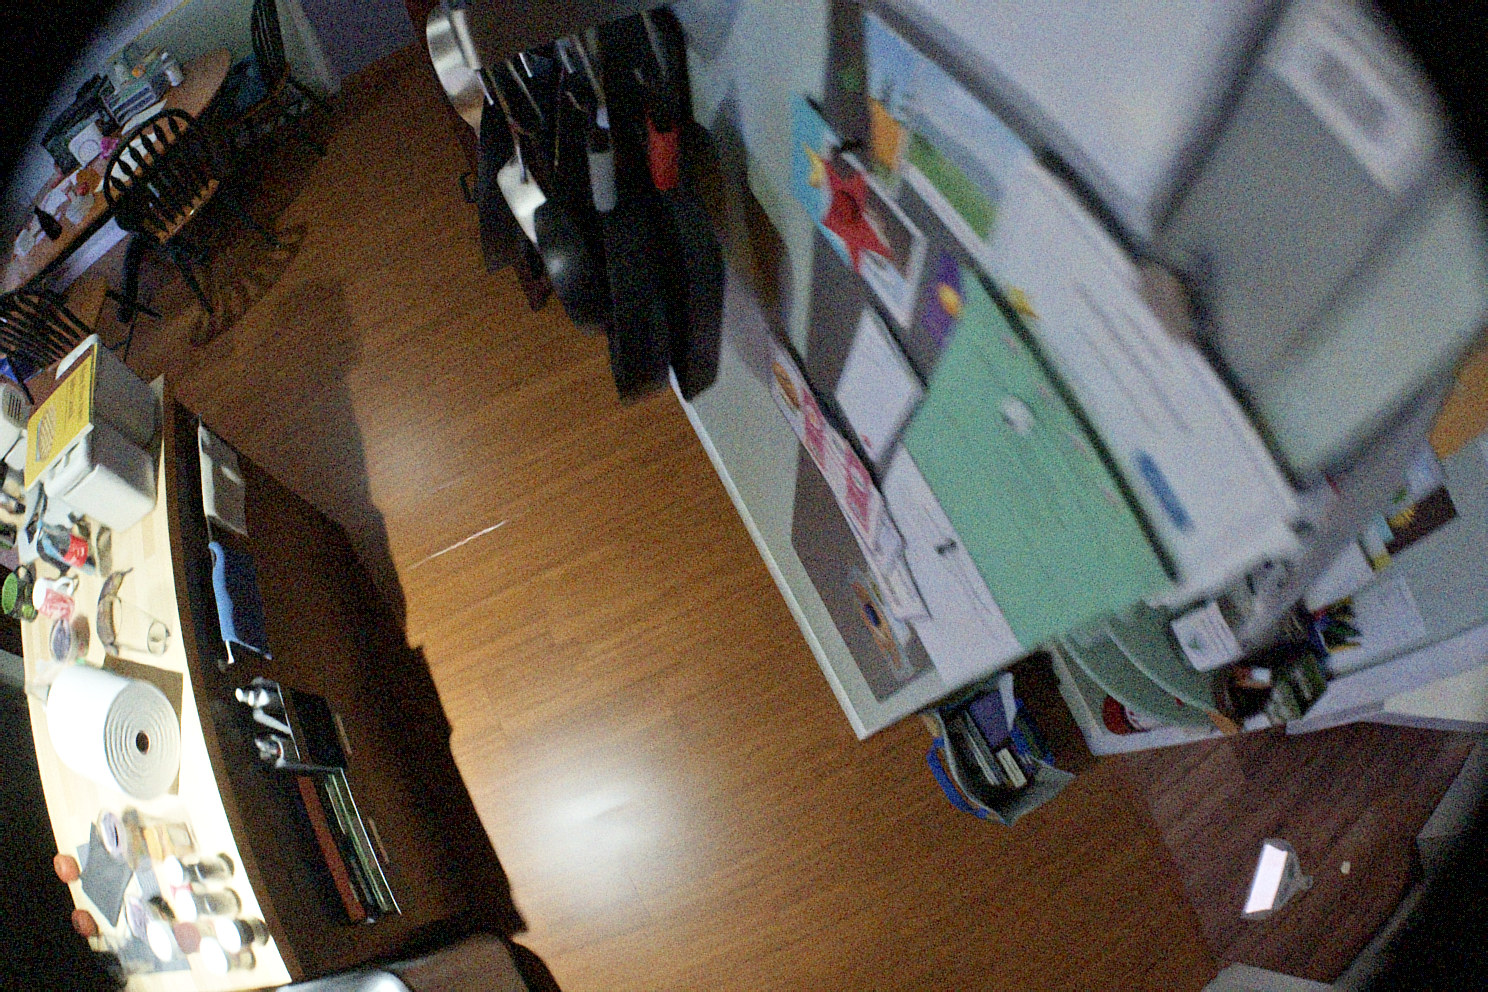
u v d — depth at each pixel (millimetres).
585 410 2133
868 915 1595
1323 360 214
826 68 455
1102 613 447
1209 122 196
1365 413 200
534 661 1863
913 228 463
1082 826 1645
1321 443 230
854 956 1553
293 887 938
